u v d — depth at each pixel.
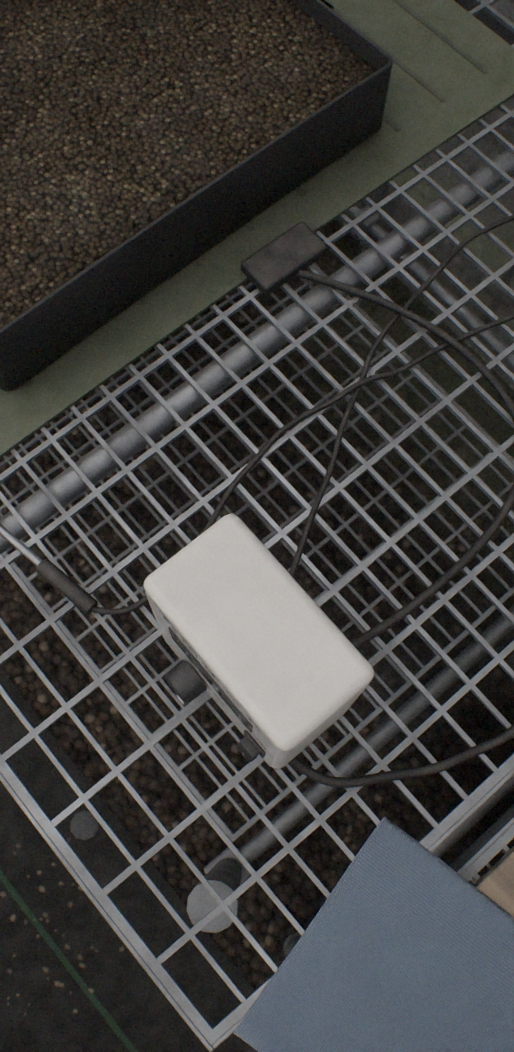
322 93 0.648
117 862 1.228
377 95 0.655
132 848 1.234
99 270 0.583
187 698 0.512
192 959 1.189
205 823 1.248
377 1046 0.495
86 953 1.189
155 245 0.607
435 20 0.743
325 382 1.471
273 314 1.511
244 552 0.452
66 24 0.669
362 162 0.692
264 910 1.212
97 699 1.302
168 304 0.648
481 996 0.505
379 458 0.615
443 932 0.516
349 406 0.623
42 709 1.296
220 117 0.639
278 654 0.435
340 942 0.513
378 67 0.654
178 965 1.186
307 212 0.675
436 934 0.516
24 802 0.540
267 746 0.461
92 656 1.322
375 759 0.551
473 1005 0.503
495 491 1.414
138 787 1.263
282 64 0.657
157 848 0.533
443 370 1.481
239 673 0.432
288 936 1.191
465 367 1.483
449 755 1.282
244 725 0.493
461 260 1.552
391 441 0.620
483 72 0.724
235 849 0.533
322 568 1.370
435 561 1.376
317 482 1.415
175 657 1.323
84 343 0.637
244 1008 0.504
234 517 0.459
